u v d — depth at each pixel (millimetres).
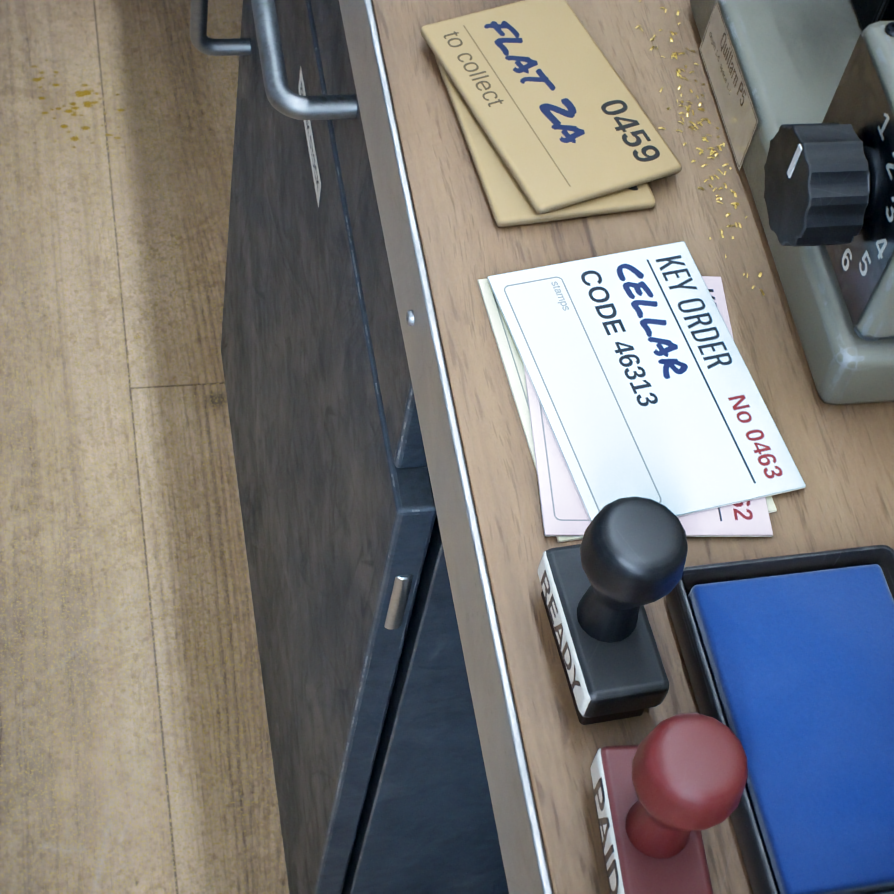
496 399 623
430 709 988
